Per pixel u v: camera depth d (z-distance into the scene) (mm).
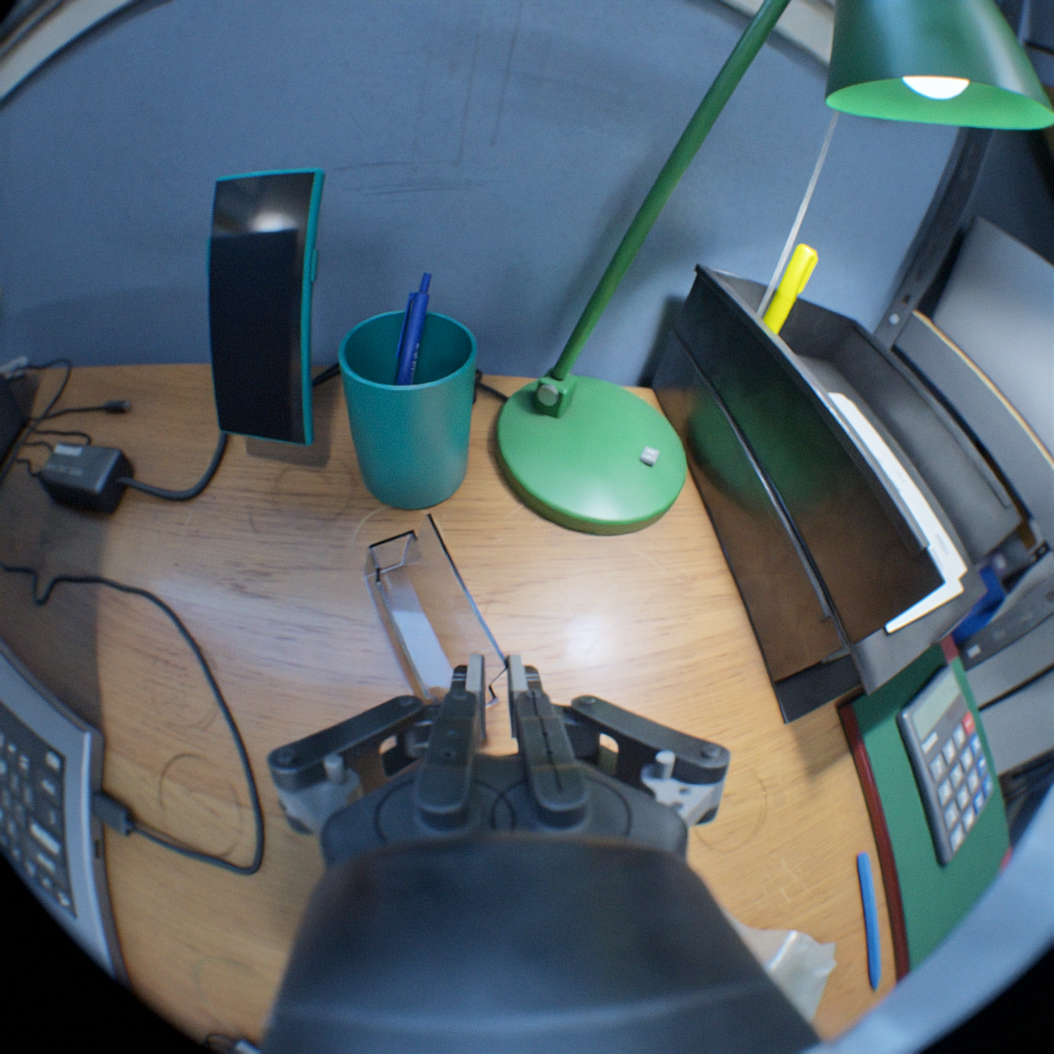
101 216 161
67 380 200
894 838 106
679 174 180
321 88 186
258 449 243
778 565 222
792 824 138
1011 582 514
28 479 120
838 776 159
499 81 217
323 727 141
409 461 214
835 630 169
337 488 242
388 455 209
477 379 348
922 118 126
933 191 285
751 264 357
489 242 312
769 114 245
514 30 188
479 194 280
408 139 236
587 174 281
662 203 193
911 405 315
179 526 180
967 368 283
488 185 276
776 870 116
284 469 239
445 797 58
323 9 138
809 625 188
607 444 299
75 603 104
